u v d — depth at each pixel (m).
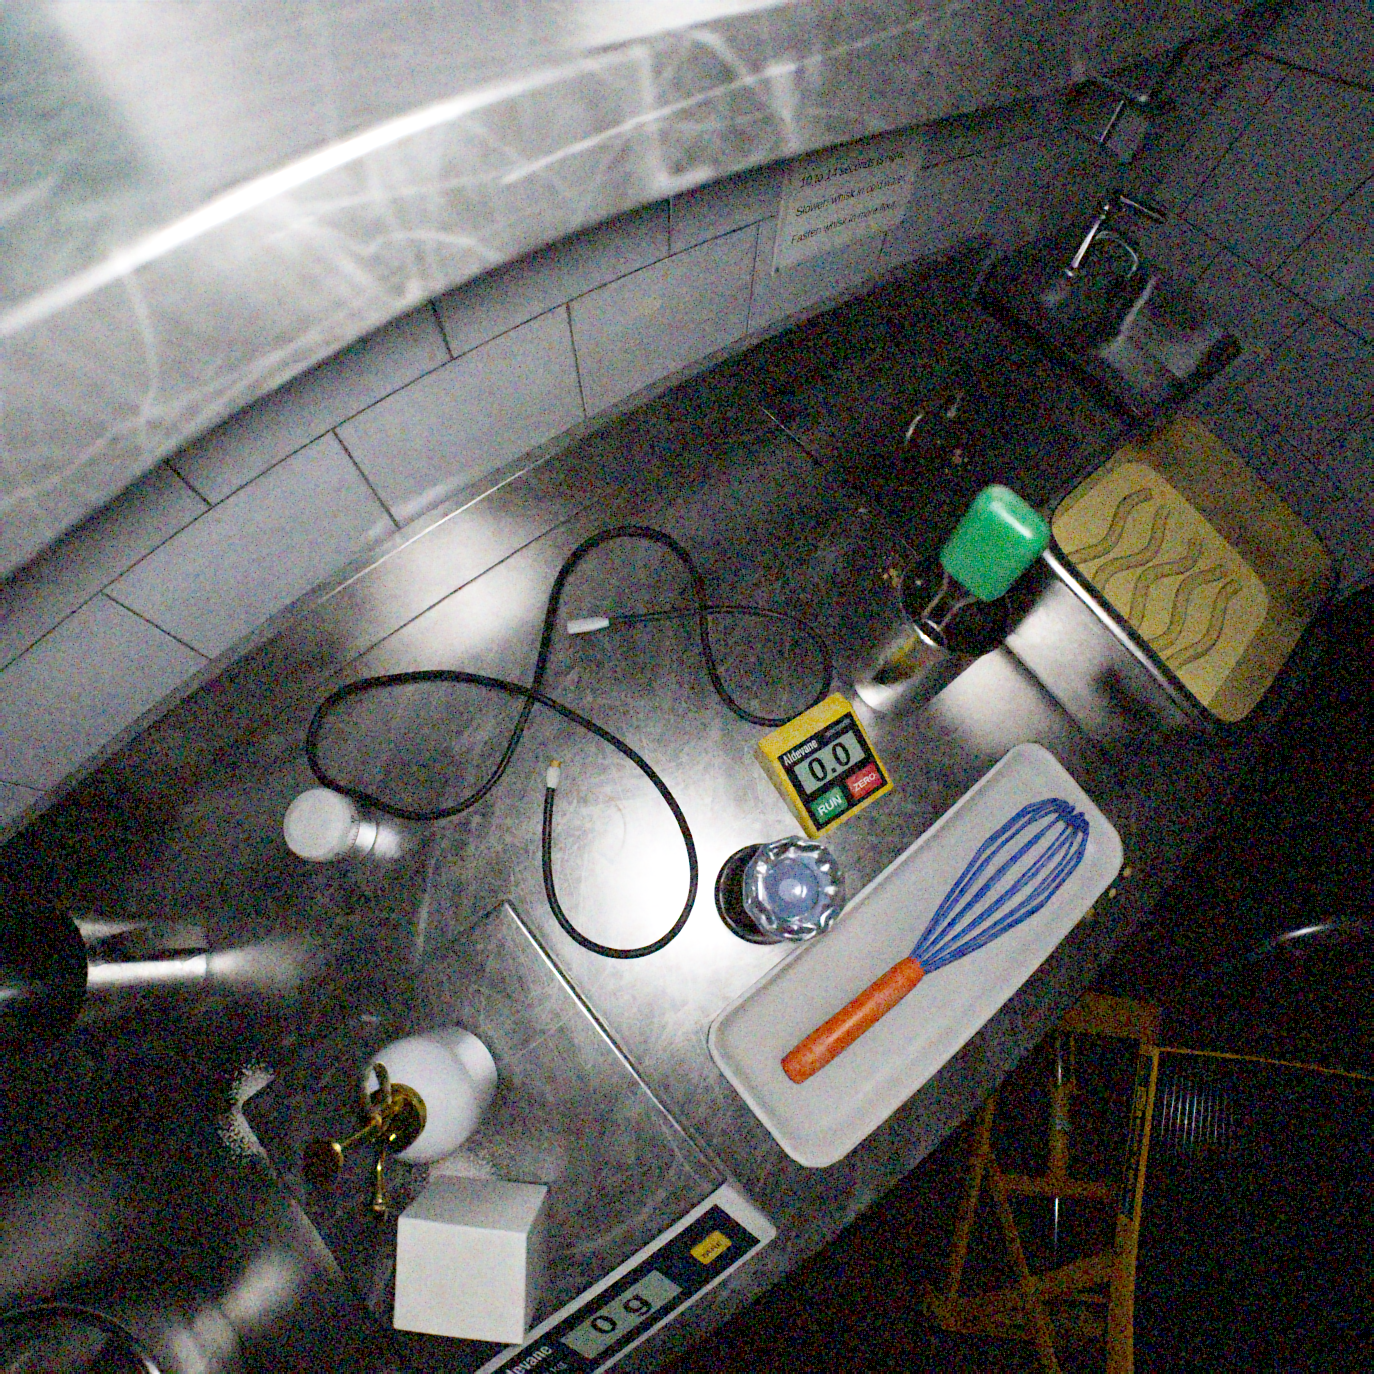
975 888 0.505
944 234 0.646
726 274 0.510
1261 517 0.506
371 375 0.381
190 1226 0.401
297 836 0.459
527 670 0.574
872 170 0.485
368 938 0.491
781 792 0.521
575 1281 0.342
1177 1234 0.597
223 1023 0.461
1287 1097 0.646
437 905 0.501
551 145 0.079
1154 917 1.119
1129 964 1.291
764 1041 0.465
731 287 0.528
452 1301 0.281
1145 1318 0.568
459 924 0.496
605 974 0.485
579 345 0.479
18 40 0.075
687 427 0.633
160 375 0.069
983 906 0.500
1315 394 0.862
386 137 0.065
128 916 0.423
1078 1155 1.146
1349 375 0.807
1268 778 1.441
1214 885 1.348
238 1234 0.401
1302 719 1.503
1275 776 1.442
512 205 0.084
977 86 0.113
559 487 0.580
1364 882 1.334
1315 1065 0.667
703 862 0.516
